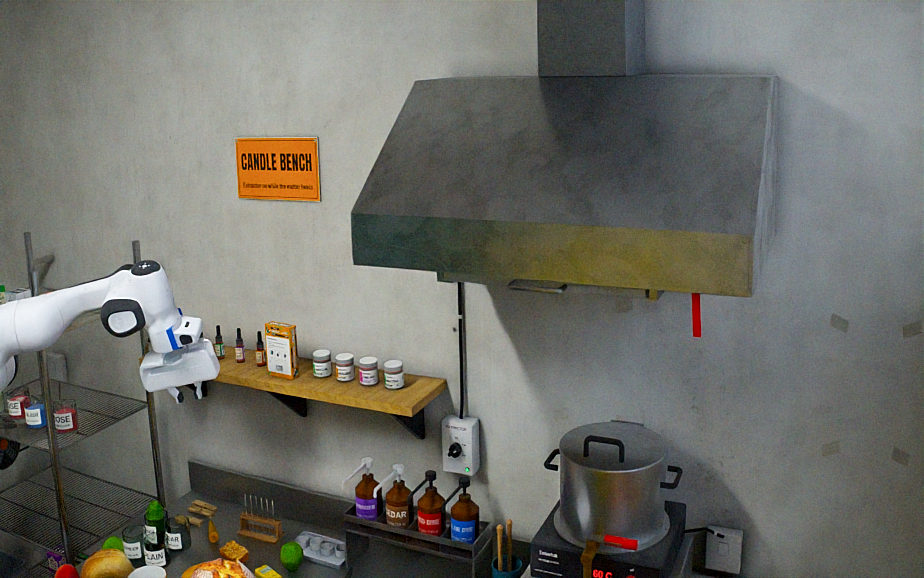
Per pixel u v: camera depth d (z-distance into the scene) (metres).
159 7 2.513
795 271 1.825
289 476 2.575
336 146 2.305
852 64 1.700
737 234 1.386
